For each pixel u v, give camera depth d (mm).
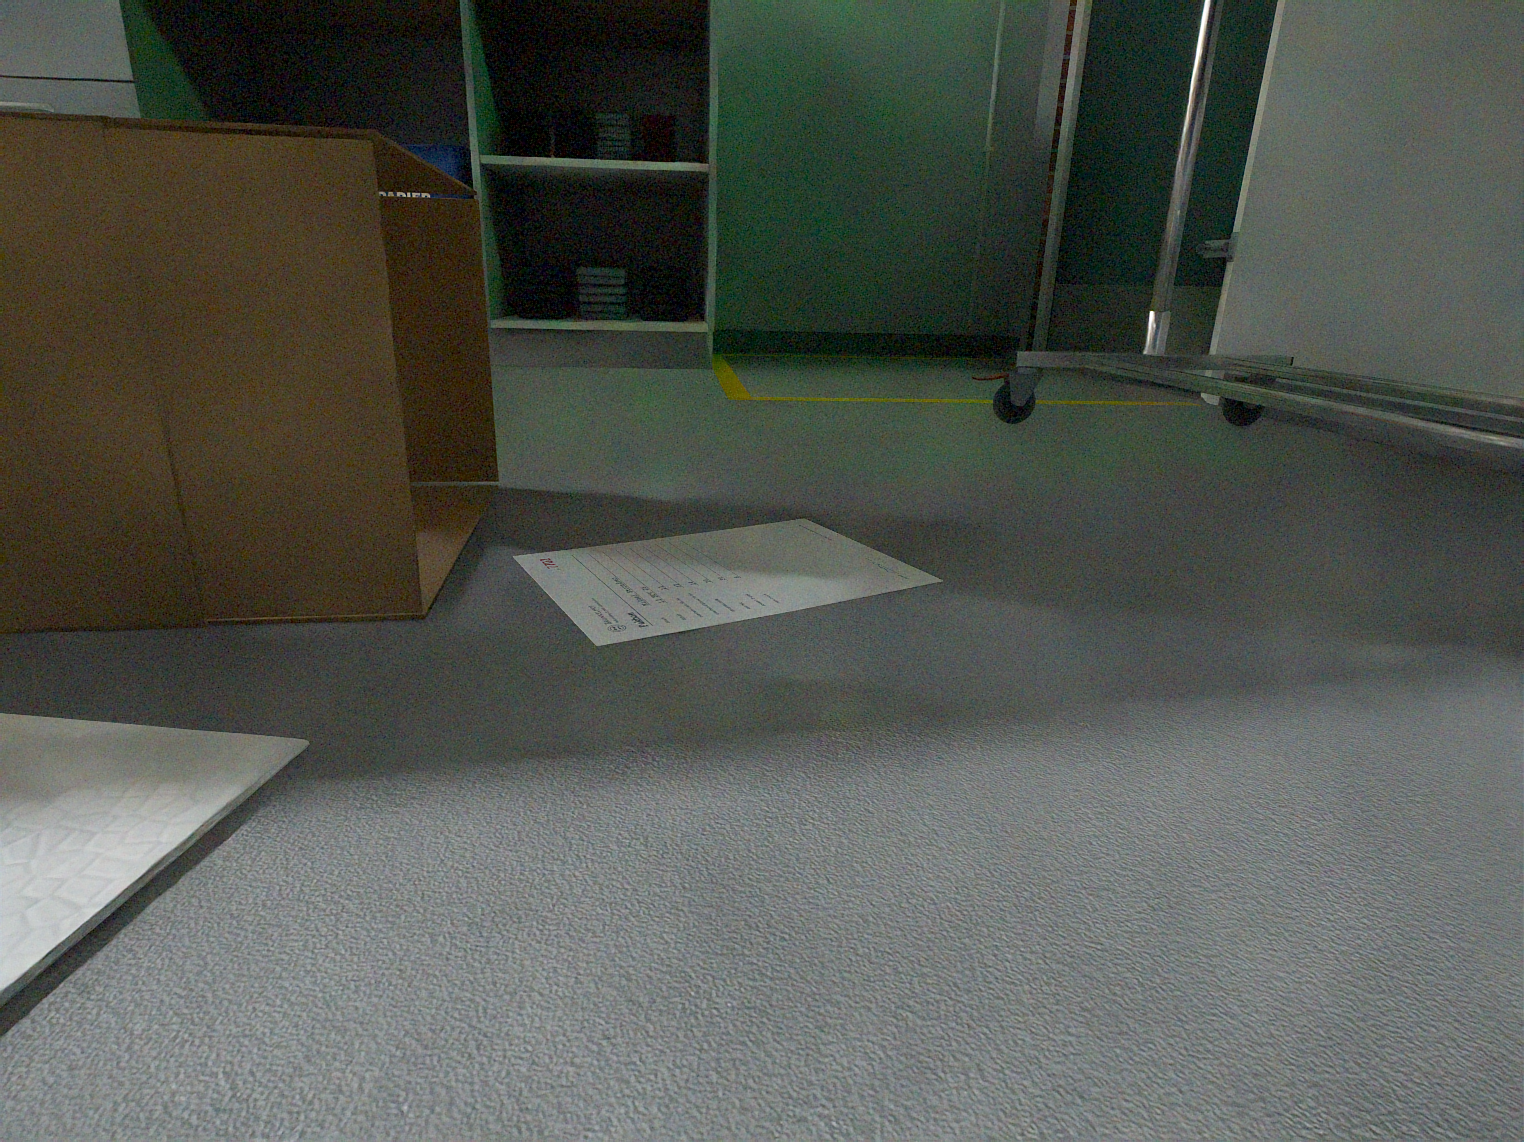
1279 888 349
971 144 2713
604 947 309
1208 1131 247
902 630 598
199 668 515
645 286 2259
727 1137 242
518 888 338
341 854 355
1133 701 504
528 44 2501
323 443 542
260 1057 263
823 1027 278
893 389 1954
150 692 485
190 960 299
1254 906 338
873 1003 288
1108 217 2355
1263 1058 271
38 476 524
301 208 498
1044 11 2609
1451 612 659
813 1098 254
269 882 338
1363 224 1441
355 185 498
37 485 526
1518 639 610
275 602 570
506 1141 239
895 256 2803
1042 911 333
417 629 579
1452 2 1275
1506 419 1198
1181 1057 271
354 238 507
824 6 2551
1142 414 1663
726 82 2593
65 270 491
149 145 477
